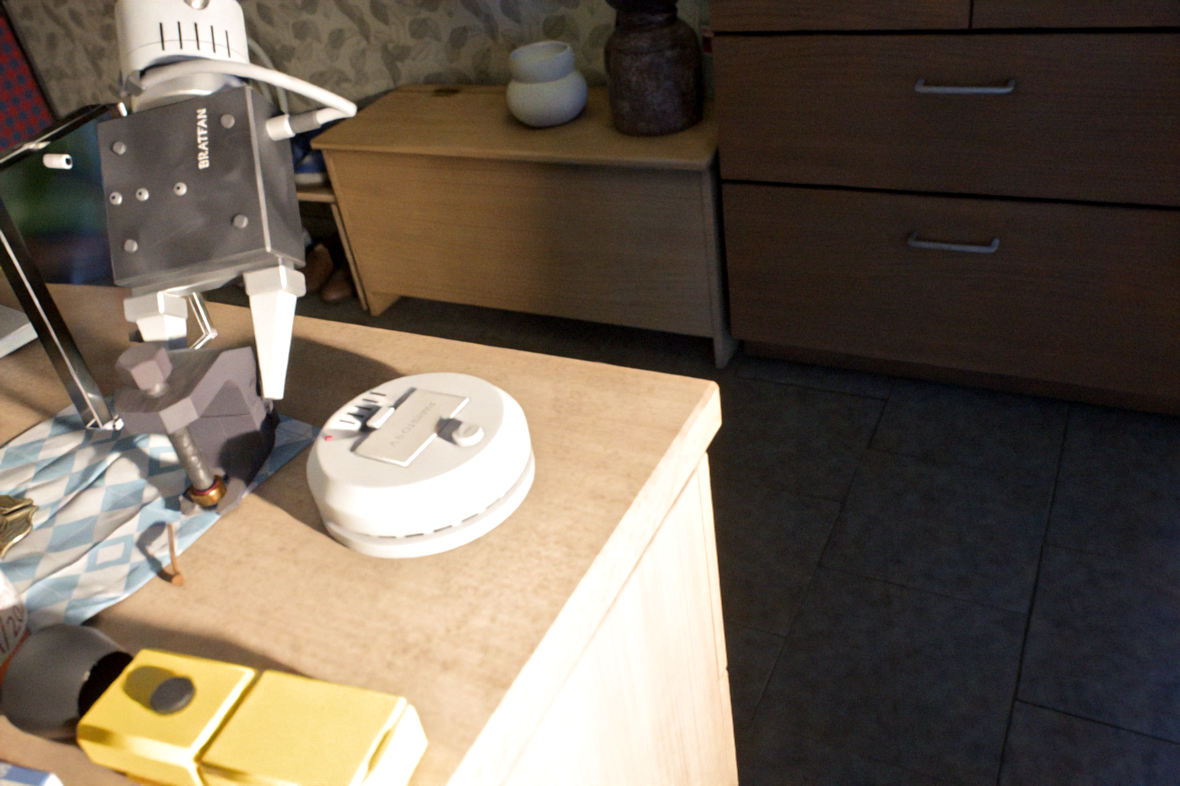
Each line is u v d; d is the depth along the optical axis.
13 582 0.457
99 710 0.358
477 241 2.099
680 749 0.556
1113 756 1.192
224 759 0.333
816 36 1.535
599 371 0.541
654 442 0.483
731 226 1.793
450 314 2.342
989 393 1.803
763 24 1.561
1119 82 1.380
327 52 2.447
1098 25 1.352
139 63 0.493
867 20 1.486
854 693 1.320
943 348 1.737
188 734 0.343
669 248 1.885
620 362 2.067
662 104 1.807
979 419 1.747
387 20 2.311
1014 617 1.384
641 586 0.465
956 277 1.652
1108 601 1.382
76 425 0.572
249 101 0.492
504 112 2.091
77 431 0.566
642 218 1.874
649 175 1.814
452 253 2.152
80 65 2.896
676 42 1.765
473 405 0.469
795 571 1.513
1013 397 1.784
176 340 0.510
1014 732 1.237
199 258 0.490
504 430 0.451
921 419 1.770
